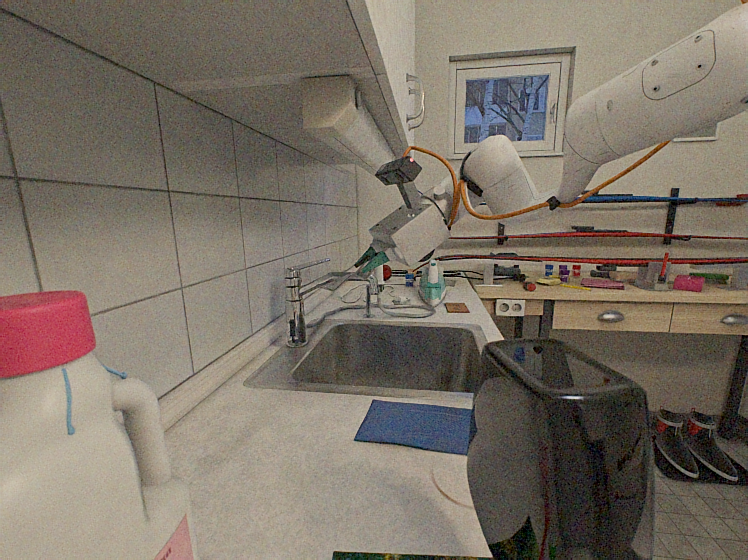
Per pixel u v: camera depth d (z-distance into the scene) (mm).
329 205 1363
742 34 259
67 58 370
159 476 258
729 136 1550
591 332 1827
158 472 257
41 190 348
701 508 1360
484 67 1699
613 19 1525
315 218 1198
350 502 372
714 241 1648
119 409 229
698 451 1609
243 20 340
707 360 1767
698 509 1356
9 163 321
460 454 444
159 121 500
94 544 183
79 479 176
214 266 636
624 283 1481
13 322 162
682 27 1493
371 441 473
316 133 530
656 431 1845
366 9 319
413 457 440
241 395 599
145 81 473
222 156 654
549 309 1389
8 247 321
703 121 302
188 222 565
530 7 1563
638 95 318
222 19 338
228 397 592
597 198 1563
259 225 802
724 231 1633
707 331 1306
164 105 508
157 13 326
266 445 467
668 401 1841
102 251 415
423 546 322
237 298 714
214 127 628
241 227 725
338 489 390
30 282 340
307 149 1016
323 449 458
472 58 1684
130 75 449
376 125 724
